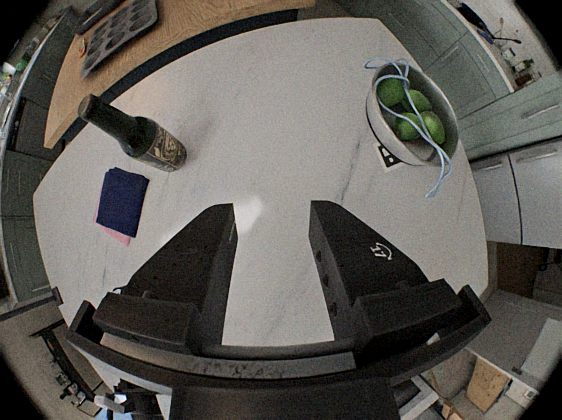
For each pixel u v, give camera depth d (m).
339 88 0.350
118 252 0.326
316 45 0.350
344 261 0.071
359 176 0.349
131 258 0.328
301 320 0.341
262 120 0.342
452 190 0.360
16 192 0.426
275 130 0.343
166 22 0.284
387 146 0.329
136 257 0.328
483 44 0.362
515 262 1.337
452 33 0.525
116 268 0.325
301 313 0.341
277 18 0.386
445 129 0.324
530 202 0.475
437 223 0.356
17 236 0.403
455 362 1.271
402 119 0.298
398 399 0.193
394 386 0.223
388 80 0.299
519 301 0.819
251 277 0.338
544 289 1.014
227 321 0.335
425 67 0.947
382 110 0.350
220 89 0.340
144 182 0.327
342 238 0.083
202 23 0.297
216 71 0.340
